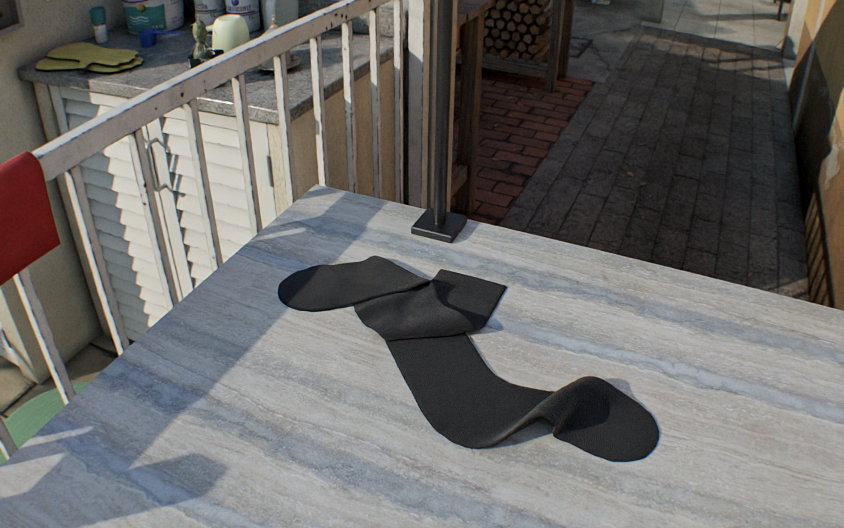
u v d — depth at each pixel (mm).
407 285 821
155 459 607
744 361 731
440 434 647
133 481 584
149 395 676
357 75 1483
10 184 679
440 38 797
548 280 856
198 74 939
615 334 771
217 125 1396
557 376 714
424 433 648
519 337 766
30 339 1797
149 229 947
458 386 697
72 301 1928
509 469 612
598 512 570
